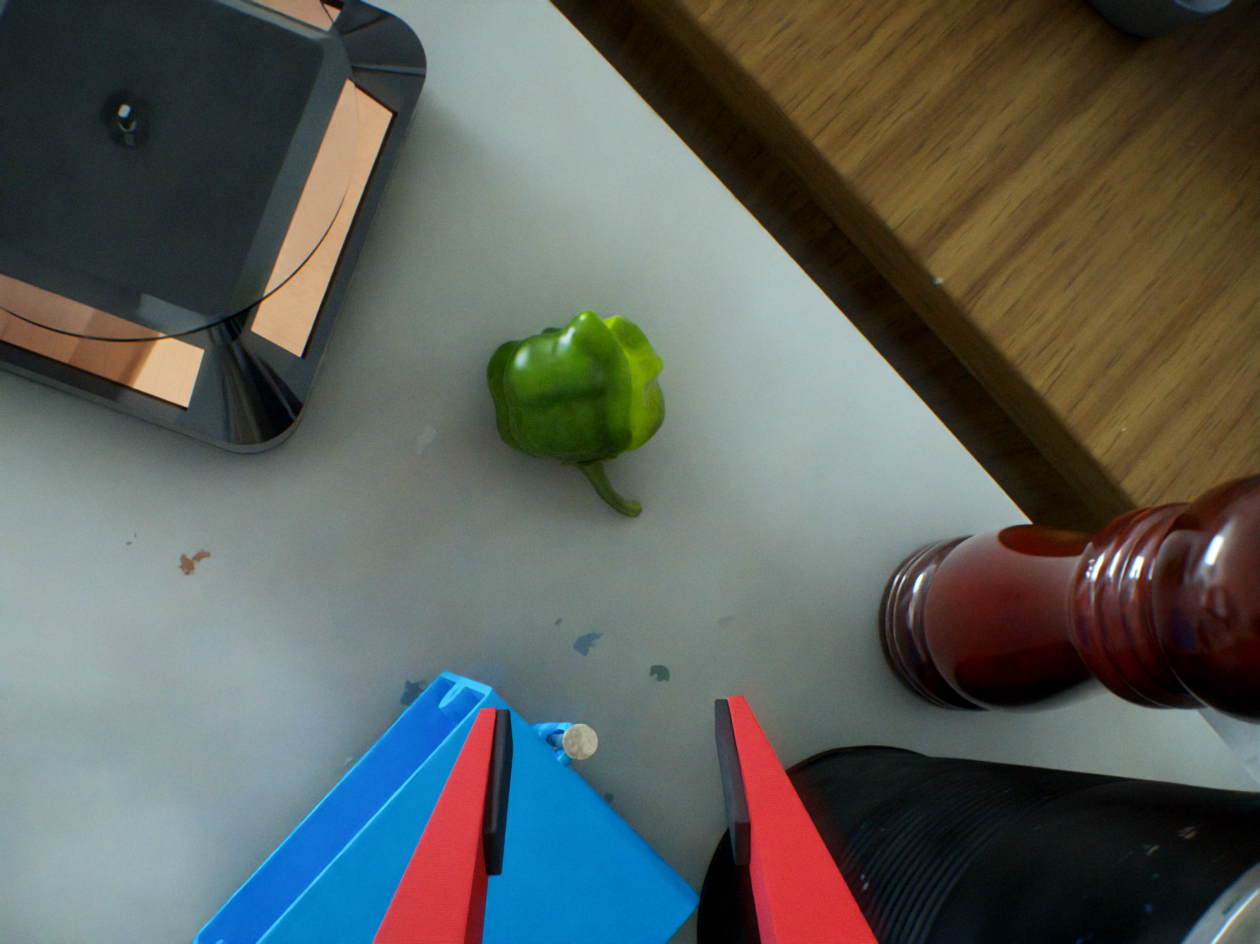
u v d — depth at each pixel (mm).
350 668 359
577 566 372
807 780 364
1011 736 396
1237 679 250
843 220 430
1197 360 435
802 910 152
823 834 323
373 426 362
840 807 329
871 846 296
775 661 382
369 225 338
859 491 388
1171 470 431
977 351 430
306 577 358
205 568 353
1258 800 219
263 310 323
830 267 478
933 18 420
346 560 360
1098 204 429
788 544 384
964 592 342
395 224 365
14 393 344
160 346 319
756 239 385
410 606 363
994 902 239
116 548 348
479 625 366
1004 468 494
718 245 382
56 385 330
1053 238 425
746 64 407
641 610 375
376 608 361
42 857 343
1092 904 214
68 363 322
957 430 499
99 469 348
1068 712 400
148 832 348
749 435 382
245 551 355
